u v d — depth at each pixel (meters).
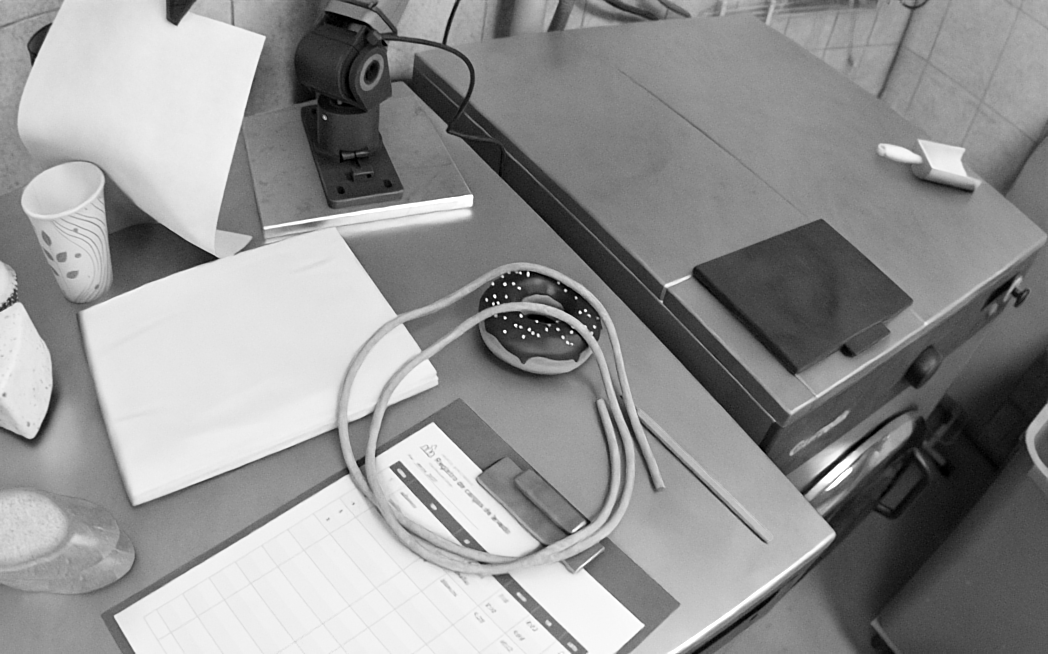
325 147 0.760
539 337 0.610
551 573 0.509
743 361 0.681
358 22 0.712
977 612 1.214
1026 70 1.584
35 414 0.505
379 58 0.692
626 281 0.786
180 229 0.596
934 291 0.806
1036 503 1.044
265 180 0.745
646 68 1.069
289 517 0.508
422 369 0.607
